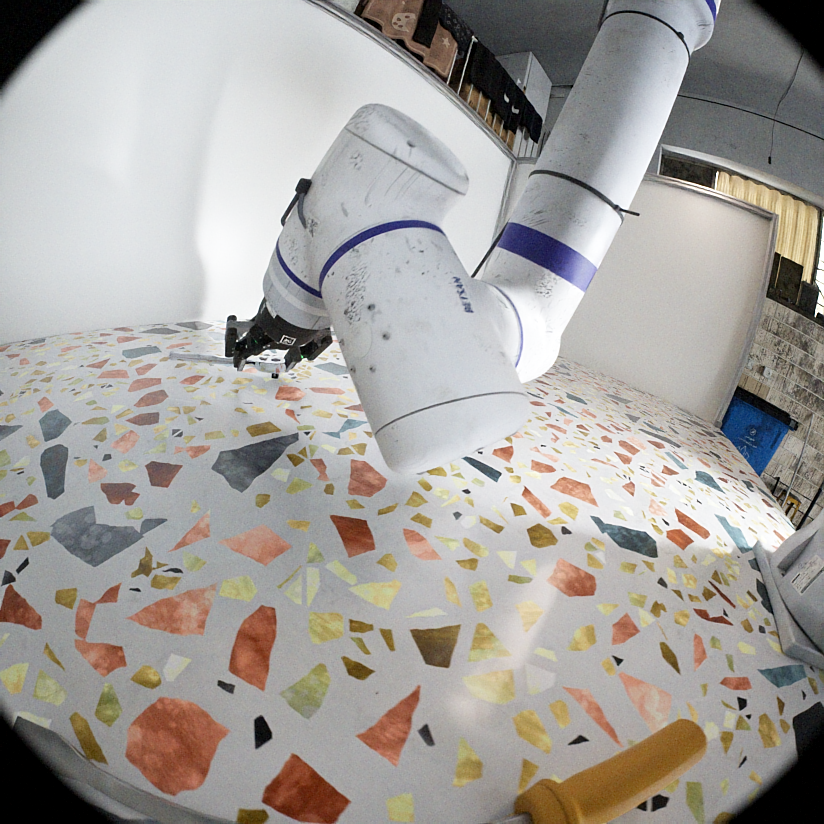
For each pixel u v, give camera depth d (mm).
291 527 193
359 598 157
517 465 342
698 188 761
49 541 96
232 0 227
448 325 155
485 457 345
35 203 213
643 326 1085
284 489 226
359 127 137
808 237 1104
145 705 59
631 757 54
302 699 94
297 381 426
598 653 134
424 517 235
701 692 91
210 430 266
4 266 207
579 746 80
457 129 926
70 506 126
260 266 688
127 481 171
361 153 144
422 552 201
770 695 63
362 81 588
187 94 332
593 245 217
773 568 168
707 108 1272
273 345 337
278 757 65
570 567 206
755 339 1634
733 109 1089
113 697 53
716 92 1086
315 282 222
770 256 636
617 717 92
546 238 221
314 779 60
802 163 821
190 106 355
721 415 895
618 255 1088
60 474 141
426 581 178
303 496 225
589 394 772
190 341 484
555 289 237
